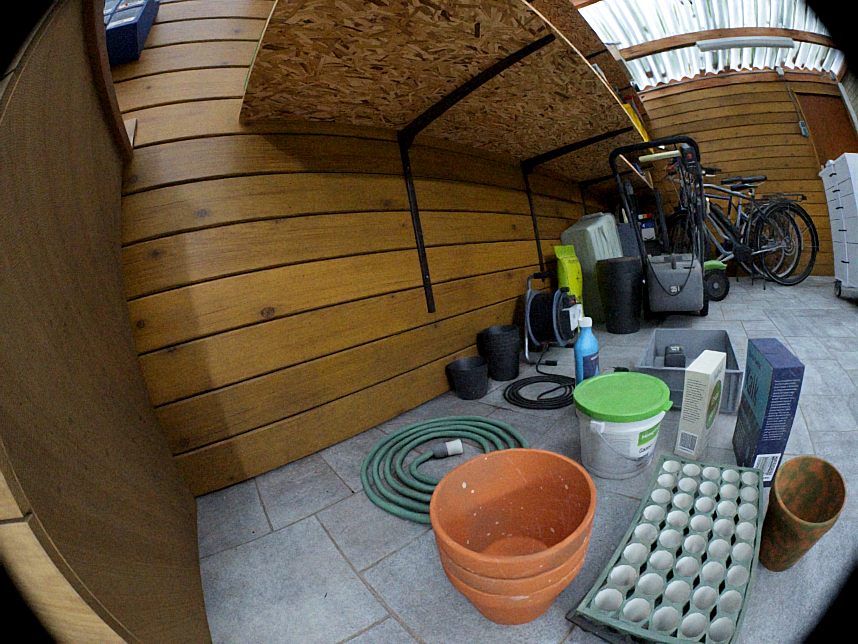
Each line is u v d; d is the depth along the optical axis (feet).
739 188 4.935
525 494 1.078
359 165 2.744
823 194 2.888
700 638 0.243
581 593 0.839
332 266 2.615
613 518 1.202
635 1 3.179
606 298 4.361
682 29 3.461
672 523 0.808
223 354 2.014
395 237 3.042
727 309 3.992
